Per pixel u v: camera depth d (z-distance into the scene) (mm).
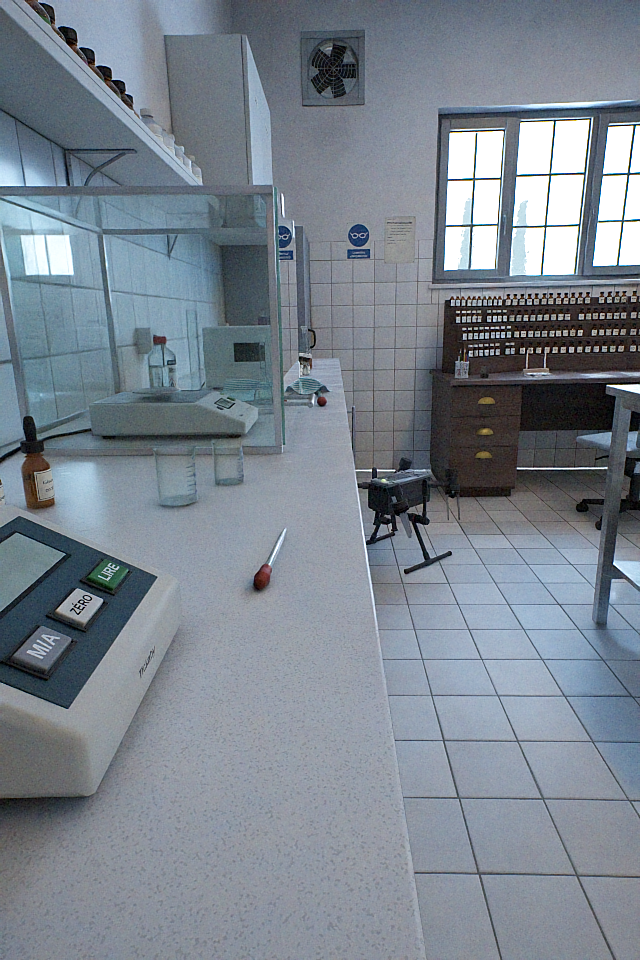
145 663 365
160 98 2197
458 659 2047
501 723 1727
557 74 3882
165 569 563
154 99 2123
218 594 510
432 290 4221
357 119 3958
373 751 325
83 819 286
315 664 406
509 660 2036
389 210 4093
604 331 4129
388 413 4447
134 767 317
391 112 3945
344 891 248
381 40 3846
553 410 4361
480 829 1379
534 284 4179
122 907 244
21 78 995
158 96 2173
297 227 3288
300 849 267
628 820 1404
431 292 4226
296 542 625
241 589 519
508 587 2575
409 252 4157
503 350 4066
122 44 1813
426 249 4153
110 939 232
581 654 2069
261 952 226
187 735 340
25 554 383
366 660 409
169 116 2313
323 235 4138
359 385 4397
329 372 2541
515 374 3866
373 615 471
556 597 2481
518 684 1905
